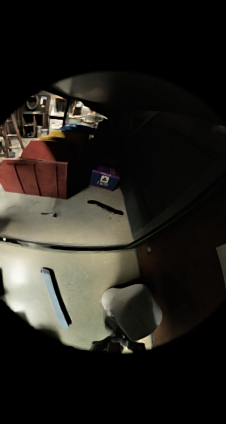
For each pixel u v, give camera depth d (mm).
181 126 136
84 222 247
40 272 128
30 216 188
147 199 268
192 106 67
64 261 172
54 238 191
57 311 96
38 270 135
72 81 109
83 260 191
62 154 258
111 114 579
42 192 220
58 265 162
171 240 154
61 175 192
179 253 132
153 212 236
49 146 221
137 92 117
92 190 326
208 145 94
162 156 207
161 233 174
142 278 228
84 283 161
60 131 308
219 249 72
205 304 59
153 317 77
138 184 316
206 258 86
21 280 104
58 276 148
